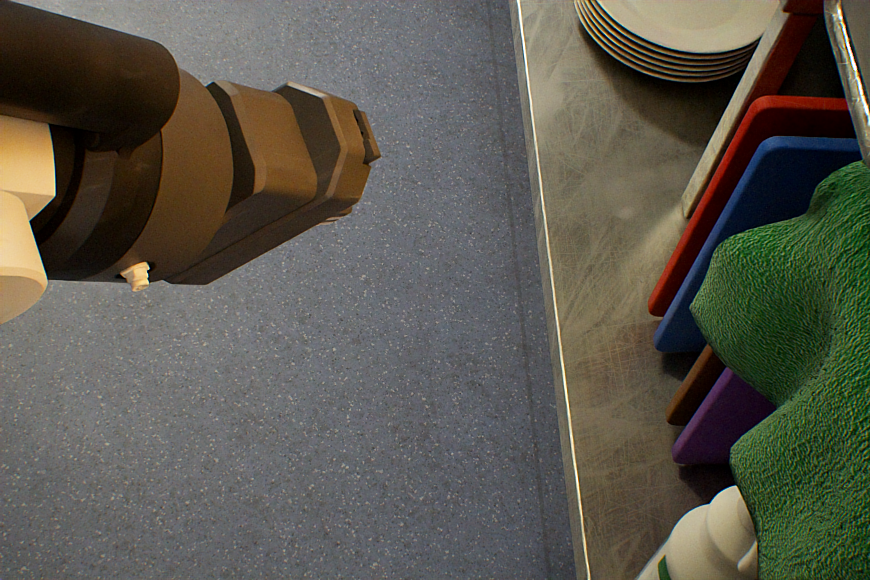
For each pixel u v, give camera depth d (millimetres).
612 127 1347
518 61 1403
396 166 1578
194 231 509
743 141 1002
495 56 1686
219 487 1344
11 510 1303
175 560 1300
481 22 1712
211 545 1312
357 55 1656
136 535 1307
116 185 462
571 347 1209
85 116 429
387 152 1586
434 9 1713
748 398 1046
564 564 1353
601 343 1215
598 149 1330
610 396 1188
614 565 1107
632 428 1175
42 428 1350
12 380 1372
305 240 1508
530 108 1346
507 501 1379
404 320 1472
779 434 673
